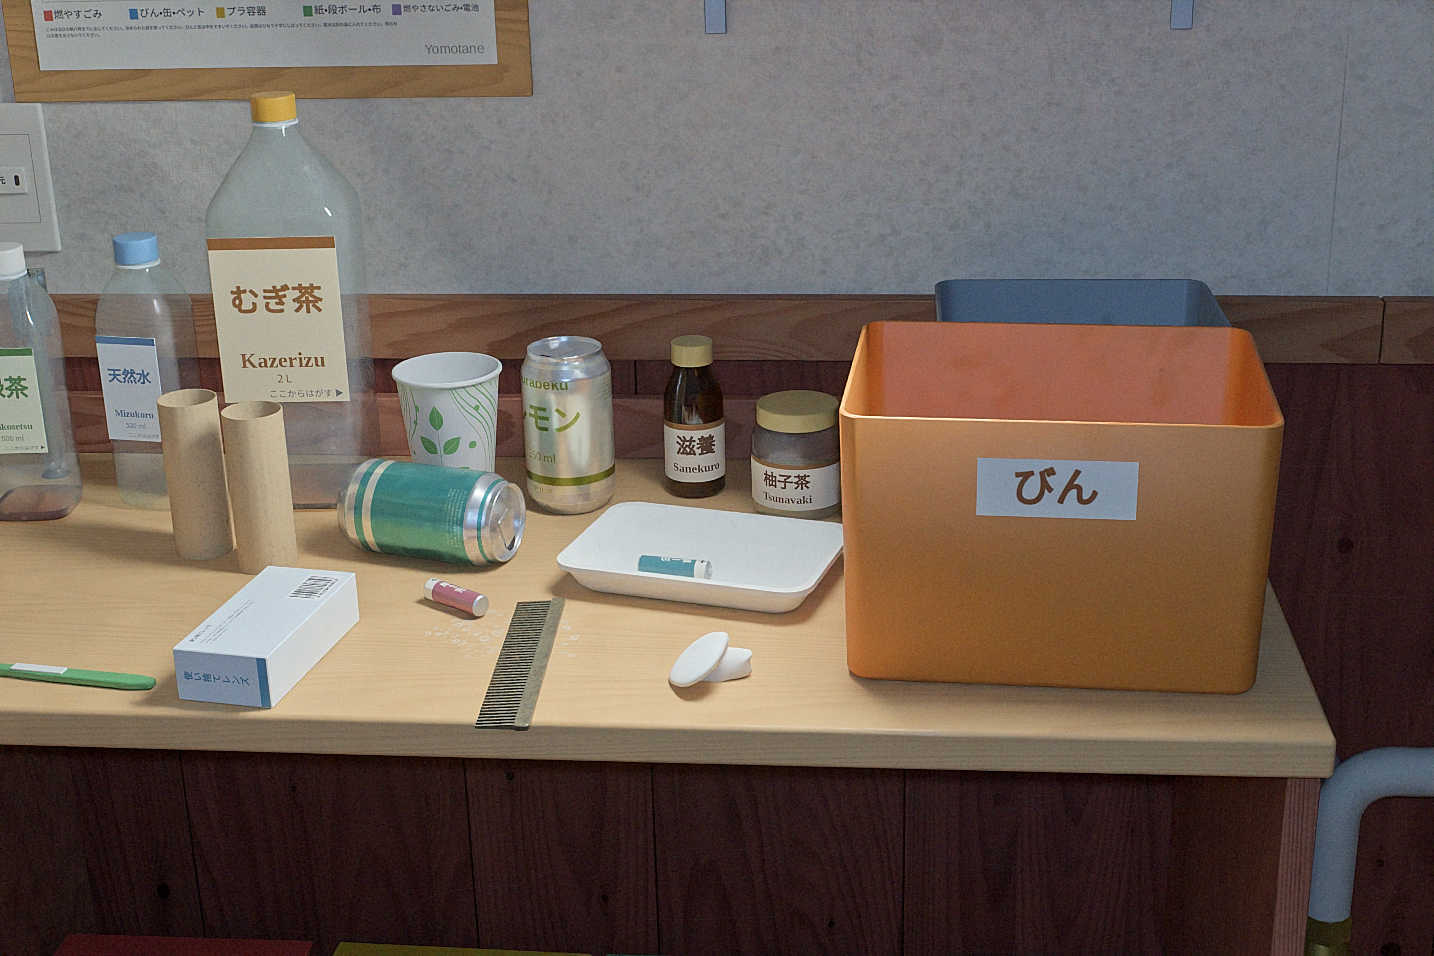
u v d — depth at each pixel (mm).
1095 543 1119
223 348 1414
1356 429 1502
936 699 1151
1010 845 1658
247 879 1744
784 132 1472
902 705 1145
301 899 1746
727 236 1505
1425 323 1458
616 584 1292
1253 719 1117
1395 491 1516
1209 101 1434
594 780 1674
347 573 1262
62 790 1702
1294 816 1144
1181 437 1088
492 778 1683
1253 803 1245
